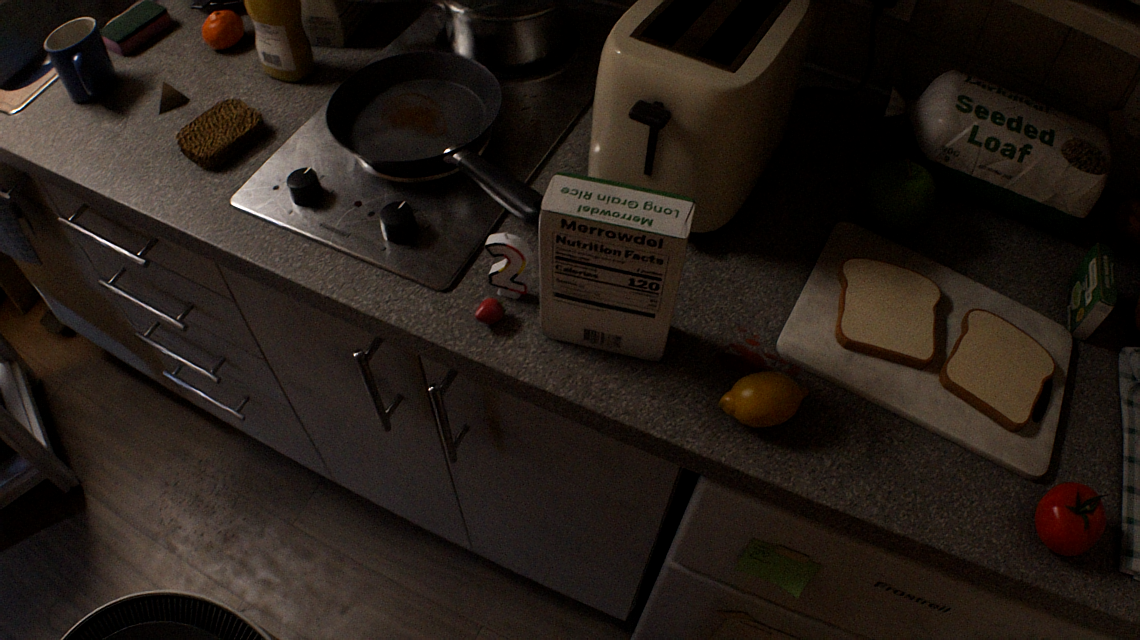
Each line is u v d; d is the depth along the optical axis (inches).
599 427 27.52
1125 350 28.51
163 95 34.83
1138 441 26.08
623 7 40.83
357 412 41.54
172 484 61.24
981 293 29.93
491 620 56.73
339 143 31.17
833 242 31.03
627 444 30.46
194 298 39.98
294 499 61.36
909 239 31.99
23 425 56.92
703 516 29.84
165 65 37.54
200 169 32.82
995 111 30.22
